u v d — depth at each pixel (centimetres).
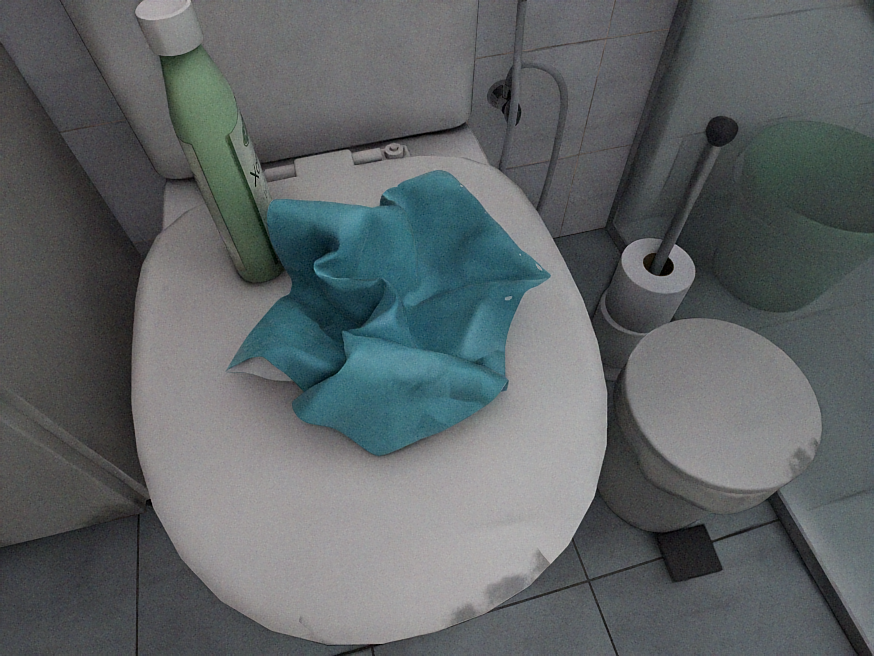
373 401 34.1
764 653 68.4
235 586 33.5
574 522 35.6
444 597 32.7
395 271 42.4
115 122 67.4
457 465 37.0
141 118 52.9
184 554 34.9
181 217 51.6
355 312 40.4
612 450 70.5
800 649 68.5
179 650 70.0
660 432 57.2
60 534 78.4
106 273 71.2
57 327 56.4
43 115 63.0
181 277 46.8
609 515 78.7
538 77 78.2
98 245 70.6
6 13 54.9
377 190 52.0
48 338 54.2
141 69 49.0
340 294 38.7
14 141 55.6
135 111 52.2
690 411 57.4
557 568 74.9
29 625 71.7
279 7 47.9
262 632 71.1
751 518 77.9
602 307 85.9
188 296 45.6
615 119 88.2
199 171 36.0
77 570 75.6
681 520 69.7
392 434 35.8
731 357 60.8
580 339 42.7
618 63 79.6
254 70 51.9
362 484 36.3
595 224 108.7
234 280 46.3
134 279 80.3
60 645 70.3
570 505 35.9
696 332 63.7
